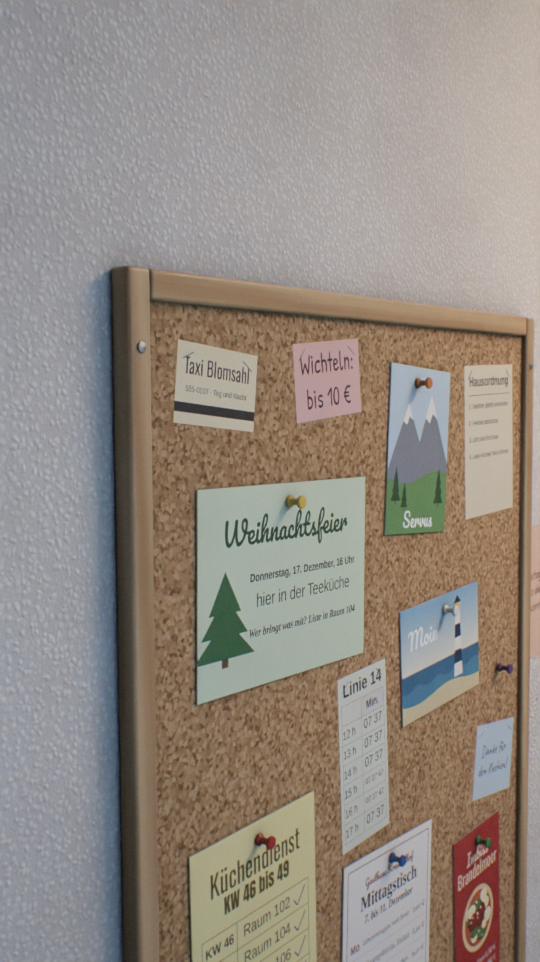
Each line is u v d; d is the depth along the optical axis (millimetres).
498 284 1103
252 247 787
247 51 772
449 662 1028
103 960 698
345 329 867
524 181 1141
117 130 676
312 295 820
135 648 686
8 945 636
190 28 725
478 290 1069
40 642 645
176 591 722
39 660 645
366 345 893
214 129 748
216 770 763
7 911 634
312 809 857
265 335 786
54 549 650
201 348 731
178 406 715
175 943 737
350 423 879
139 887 698
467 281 1050
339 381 864
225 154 758
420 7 958
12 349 619
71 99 645
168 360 706
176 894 735
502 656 1124
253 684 790
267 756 810
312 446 838
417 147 965
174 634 722
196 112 733
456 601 1034
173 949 735
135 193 691
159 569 708
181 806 735
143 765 695
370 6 895
